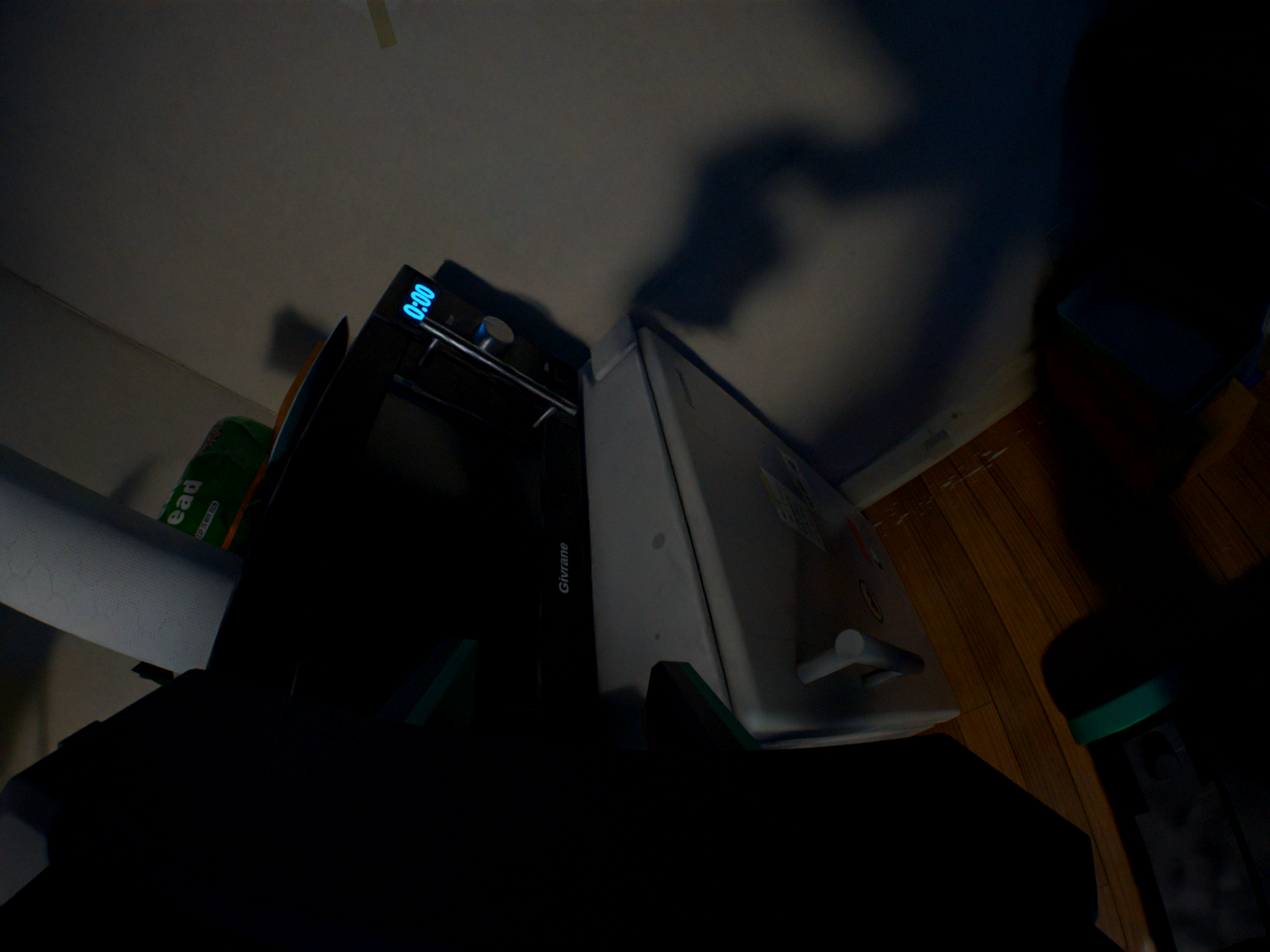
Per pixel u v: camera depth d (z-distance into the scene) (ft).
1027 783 1.824
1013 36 1.166
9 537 0.452
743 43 1.313
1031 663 2.124
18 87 0.727
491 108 1.429
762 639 1.010
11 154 0.894
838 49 1.314
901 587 2.751
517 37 1.248
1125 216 1.745
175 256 1.548
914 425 2.994
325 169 1.472
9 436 1.108
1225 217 1.060
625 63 1.358
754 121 1.544
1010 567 2.463
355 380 1.036
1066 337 2.191
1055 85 1.288
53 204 1.146
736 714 0.849
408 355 1.218
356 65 1.212
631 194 1.750
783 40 1.301
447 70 1.297
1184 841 0.832
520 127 1.499
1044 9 1.043
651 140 1.587
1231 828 0.699
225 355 1.993
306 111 1.287
